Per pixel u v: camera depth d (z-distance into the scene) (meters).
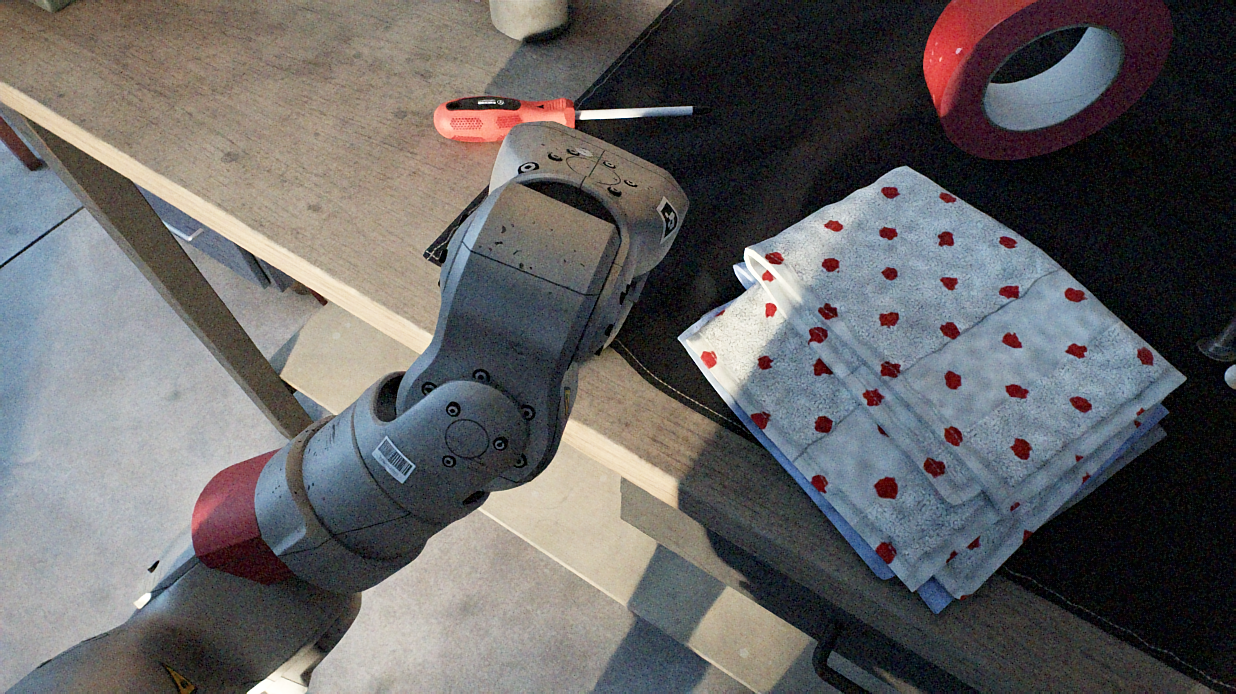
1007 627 0.348
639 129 0.527
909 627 0.354
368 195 0.493
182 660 0.244
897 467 0.356
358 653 1.185
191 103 0.541
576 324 0.216
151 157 0.511
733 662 1.005
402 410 0.243
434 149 0.517
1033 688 0.334
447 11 0.602
